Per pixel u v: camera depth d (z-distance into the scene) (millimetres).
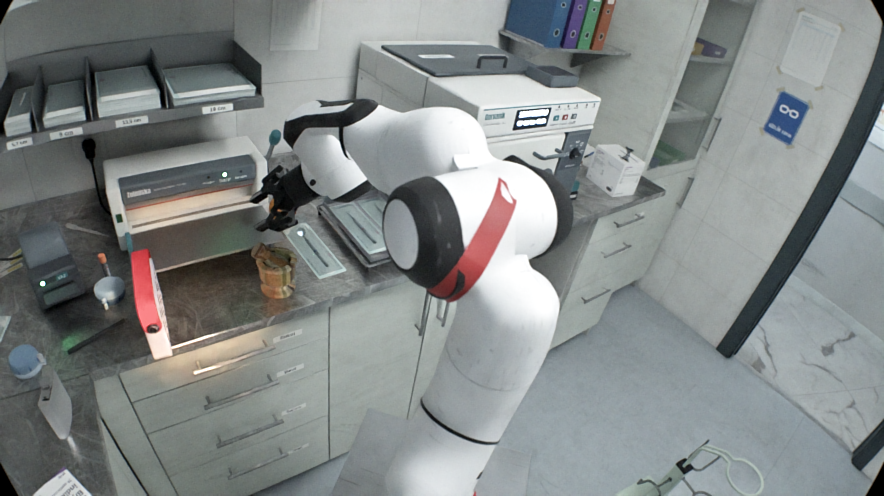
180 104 976
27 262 847
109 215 1191
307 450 1456
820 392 2306
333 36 1361
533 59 1900
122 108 900
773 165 2046
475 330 474
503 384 490
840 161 1765
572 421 1989
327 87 1448
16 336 809
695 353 2452
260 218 1196
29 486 579
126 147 1170
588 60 1963
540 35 1574
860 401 2270
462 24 1603
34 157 1018
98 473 647
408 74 1239
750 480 1808
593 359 2314
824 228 2908
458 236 437
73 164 1098
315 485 1585
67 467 636
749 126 2096
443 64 1251
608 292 2231
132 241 1037
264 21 1214
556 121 1235
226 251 1070
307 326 1139
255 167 1182
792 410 2176
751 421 2092
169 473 1129
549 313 463
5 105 817
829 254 2912
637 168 1724
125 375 887
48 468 621
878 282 2638
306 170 891
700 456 1900
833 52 1676
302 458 1467
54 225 909
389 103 1348
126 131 1148
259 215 1206
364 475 917
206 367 975
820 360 2538
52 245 887
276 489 1542
